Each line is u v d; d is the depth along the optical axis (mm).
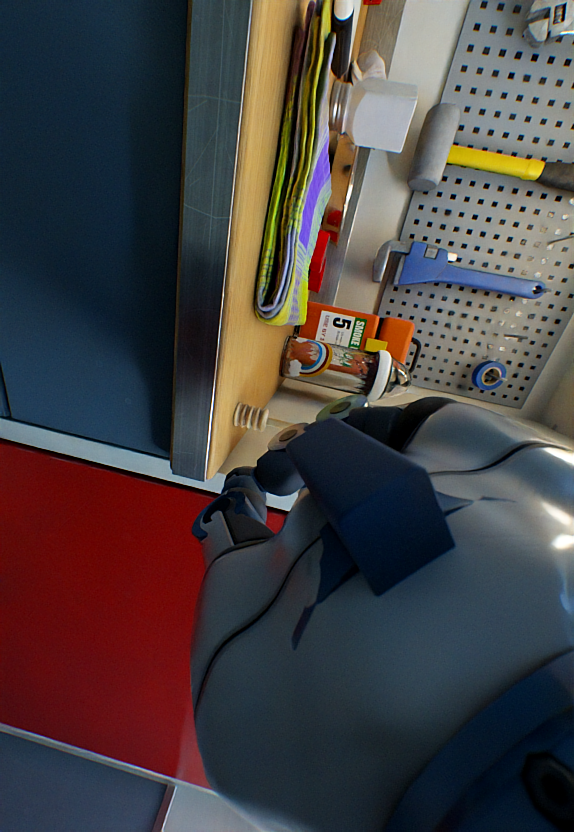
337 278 618
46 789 417
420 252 539
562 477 55
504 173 498
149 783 440
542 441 63
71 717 408
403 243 542
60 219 172
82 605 306
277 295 199
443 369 658
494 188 531
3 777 419
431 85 500
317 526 57
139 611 296
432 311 619
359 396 119
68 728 423
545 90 477
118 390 209
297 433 119
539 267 564
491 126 502
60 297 190
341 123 335
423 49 486
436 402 85
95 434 226
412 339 548
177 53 137
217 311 163
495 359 635
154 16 134
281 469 110
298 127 168
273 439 127
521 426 69
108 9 135
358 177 551
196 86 128
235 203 144
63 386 214
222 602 62
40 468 243
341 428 57
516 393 654
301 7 163
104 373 205
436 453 66
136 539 258
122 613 301
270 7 125
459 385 665
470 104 496
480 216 549
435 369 660
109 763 451
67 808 406
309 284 518
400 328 509
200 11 119
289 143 175
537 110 487
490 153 485
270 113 155
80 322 194
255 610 57
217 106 130
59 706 401
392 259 601
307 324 528
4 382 226
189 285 160
